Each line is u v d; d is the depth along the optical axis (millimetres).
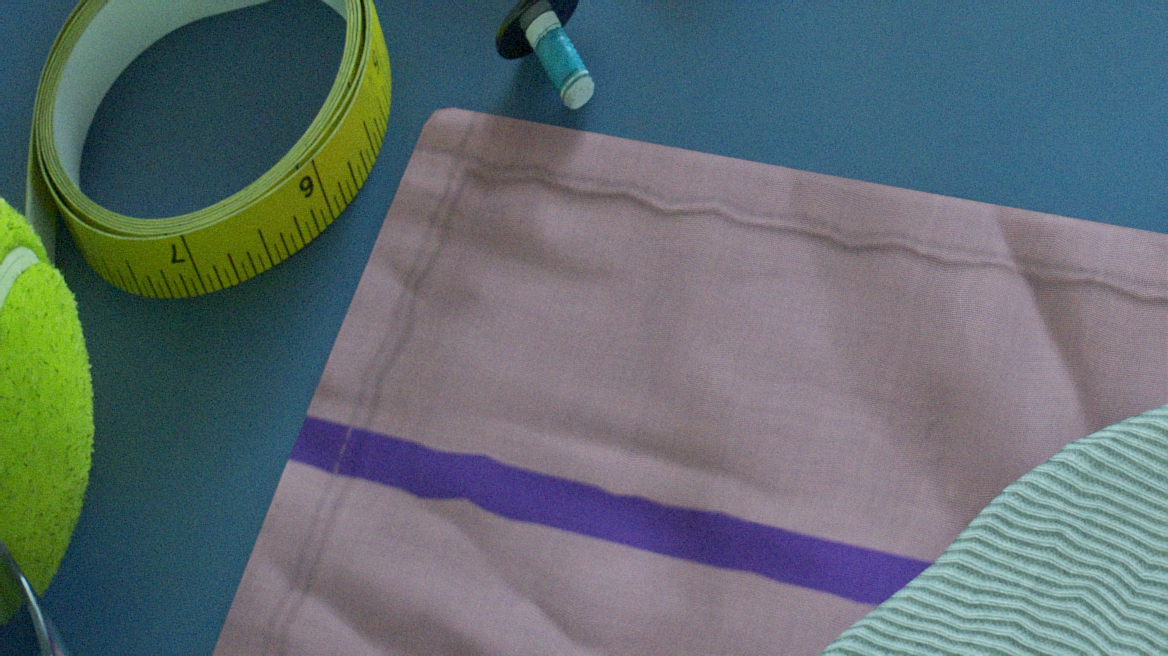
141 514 347
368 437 353
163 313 370
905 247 370
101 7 394
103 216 365
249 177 386
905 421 351
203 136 392
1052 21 397
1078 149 381
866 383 355
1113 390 352
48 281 320
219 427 356
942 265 367
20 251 319
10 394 303
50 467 311
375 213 380
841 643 325
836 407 353
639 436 351
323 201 376
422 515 344
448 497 346
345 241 377
